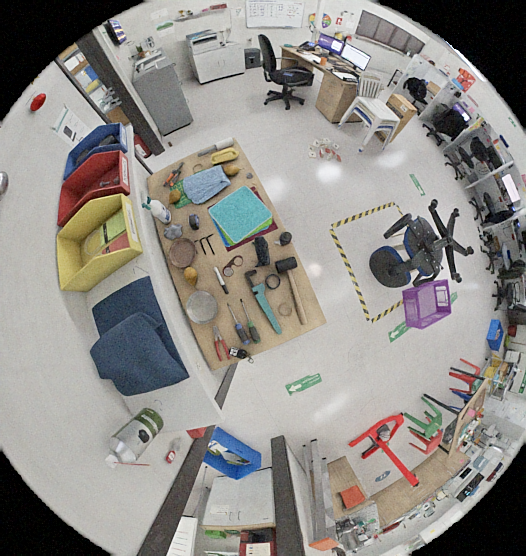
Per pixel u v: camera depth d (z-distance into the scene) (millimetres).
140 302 308
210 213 898
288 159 1762
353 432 1584
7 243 104
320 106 1698
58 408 138
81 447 132
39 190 185
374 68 1929
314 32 825
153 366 276
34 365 129
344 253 1699
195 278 853
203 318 864
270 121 1802
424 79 1016
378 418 1590
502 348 1574
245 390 1630
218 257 892
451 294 1666
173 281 933
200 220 904
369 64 1826
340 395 1618
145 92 1007
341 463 1454
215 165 924
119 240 323
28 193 148
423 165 1779
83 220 277
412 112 1074
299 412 1611
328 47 966
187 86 1892
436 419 1141
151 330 276
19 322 122
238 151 929
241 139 1783
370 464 1535
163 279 823
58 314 229
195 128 1805
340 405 1611
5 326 86
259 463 1397
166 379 286
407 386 1608
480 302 1652
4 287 97
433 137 1838
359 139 1789
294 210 1725
